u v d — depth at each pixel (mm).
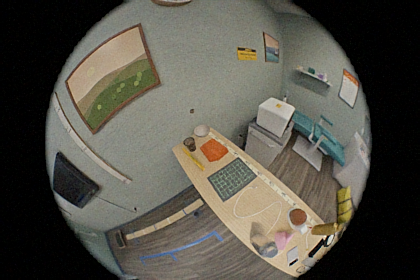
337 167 559
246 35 454
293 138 1543
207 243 750
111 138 390
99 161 352
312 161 1036
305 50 435
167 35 258
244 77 776
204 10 183
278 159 1362
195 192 1313
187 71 483
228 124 1043
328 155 933
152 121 537
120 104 336
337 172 506
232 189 451
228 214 367
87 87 134
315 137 840
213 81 631
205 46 418
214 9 186
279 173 1201
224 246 686
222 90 730
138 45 209
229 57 559
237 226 314
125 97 342
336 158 485
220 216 368
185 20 219
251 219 322
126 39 138
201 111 733
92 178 328
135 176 645
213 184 491
